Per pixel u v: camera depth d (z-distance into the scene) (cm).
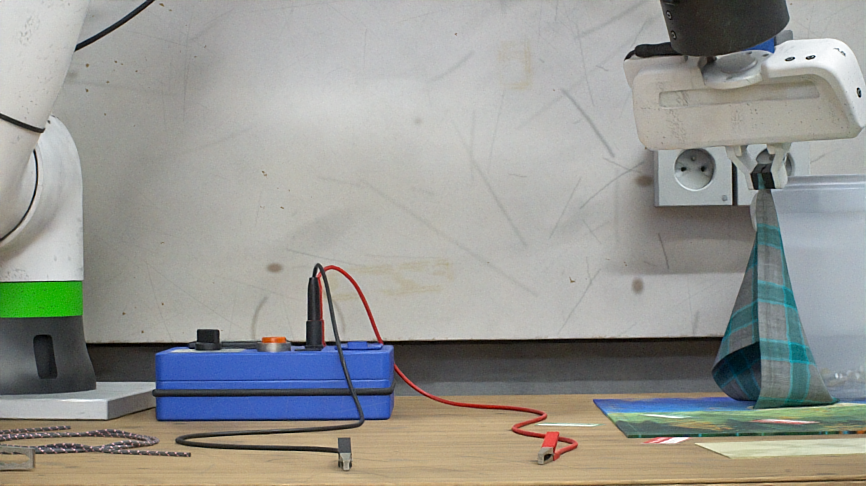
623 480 129.5
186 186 214.3
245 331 214.2
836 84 176.9
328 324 214.1
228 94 214.4
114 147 214.4
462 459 144.0
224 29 214.4
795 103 180.1
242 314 214.2
